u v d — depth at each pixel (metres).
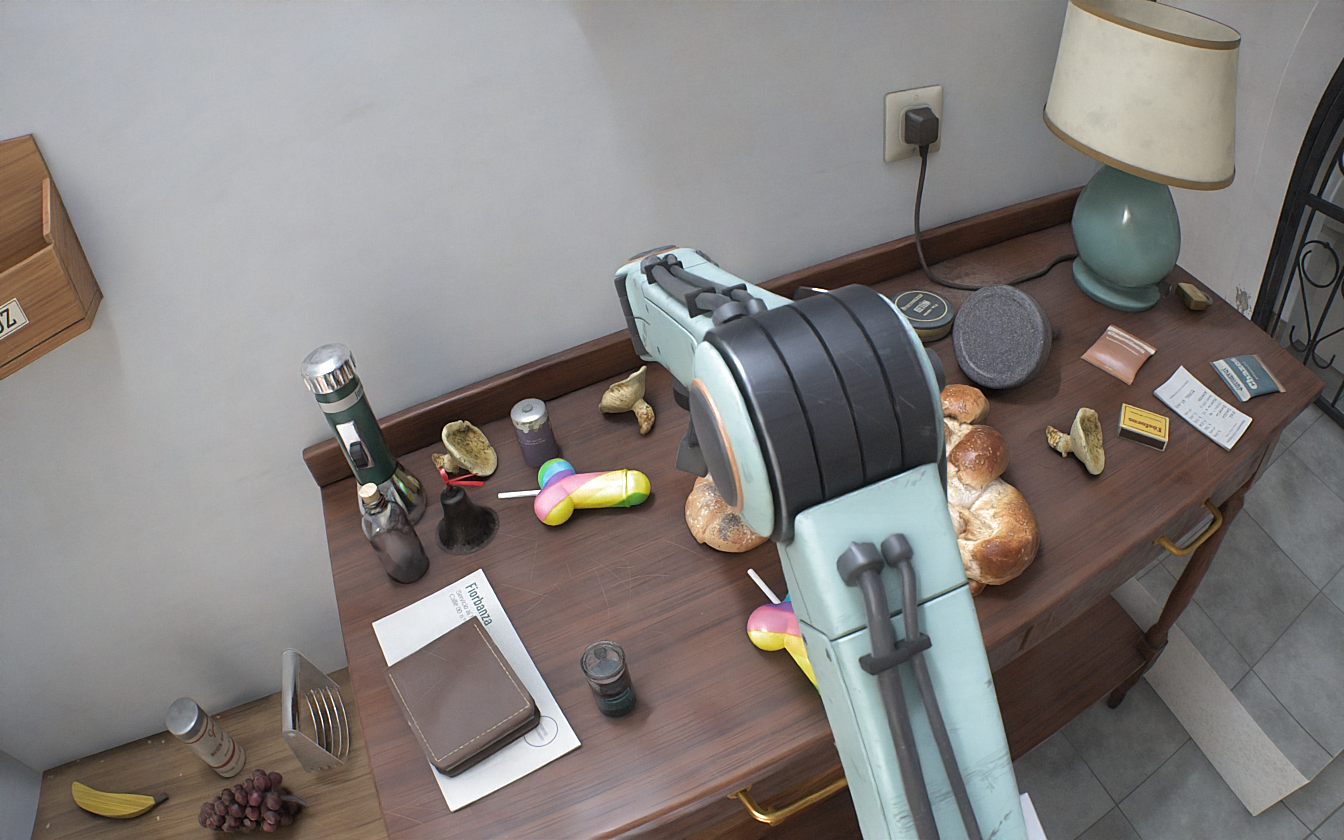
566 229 0.731
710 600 0.611
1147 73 0.587
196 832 0.765
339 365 0.591
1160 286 0.780
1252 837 0.979
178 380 0.643
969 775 0.210
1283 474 1.341
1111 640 1.150
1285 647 1.056
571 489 0.675
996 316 0.718
